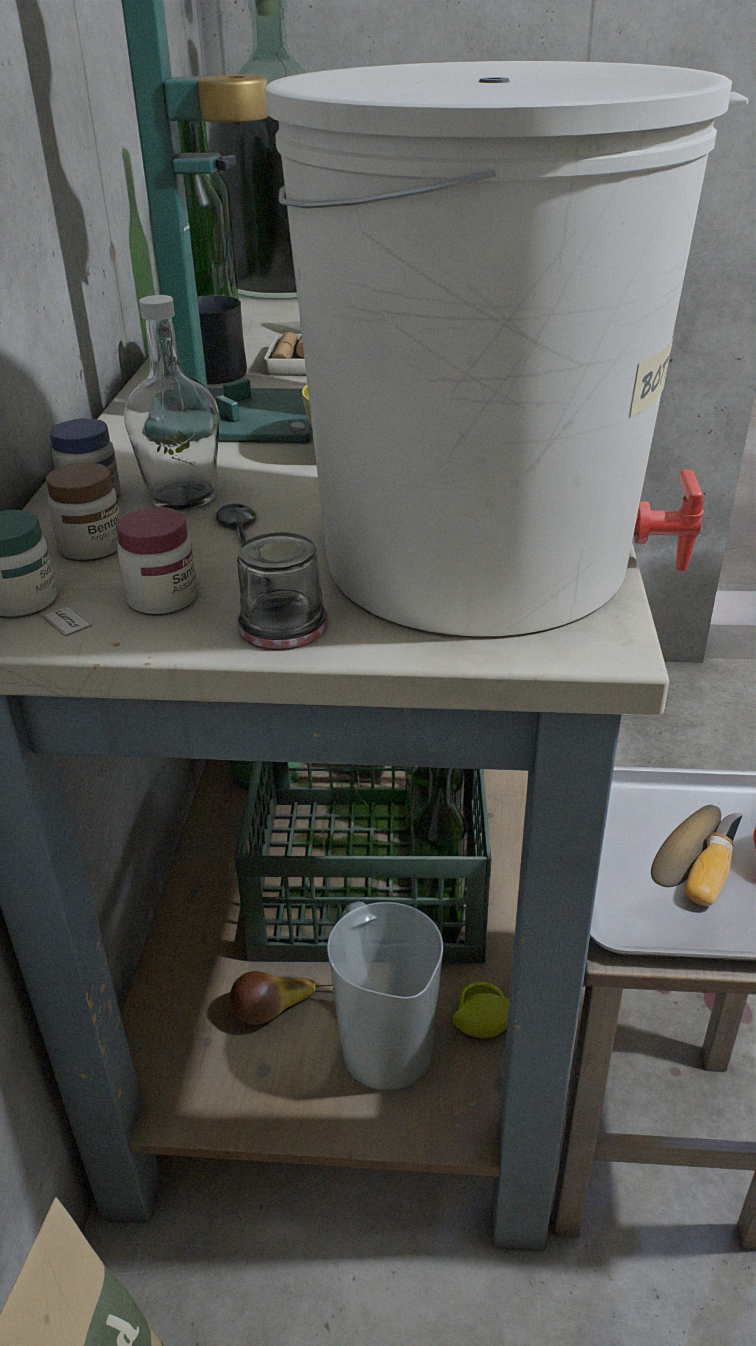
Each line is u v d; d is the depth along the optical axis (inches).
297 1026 53.09
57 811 38.10
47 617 33.57
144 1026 53.25
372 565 32.09
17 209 40.64
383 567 31.78
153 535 32.17
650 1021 61.20
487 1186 53.13
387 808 66.68
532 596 31.34
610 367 27.70
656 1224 51.38
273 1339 47.38
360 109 23.99
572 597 32.01
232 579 35.55
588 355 27.12
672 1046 59.77
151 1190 51.97
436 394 27.55
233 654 31.67
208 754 35.09
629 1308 48.20
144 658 31.58
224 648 31.96
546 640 32.01
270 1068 51.09
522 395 27.31
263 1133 48.25
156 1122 48.81
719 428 80.07
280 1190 53.15
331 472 31.75
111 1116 46.56
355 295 27.15
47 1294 33.17
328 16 66.75
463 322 26.21
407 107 23.43
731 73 66.80
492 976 55.49
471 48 67.13
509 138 23.59
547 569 30.89
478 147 23.75
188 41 64.29
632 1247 50.48
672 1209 51.98
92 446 39.33
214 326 50.67
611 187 24.66
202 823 65.82
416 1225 51.55
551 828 34.72
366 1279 49.47
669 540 85.76
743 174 70.03
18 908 39.10
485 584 30.89
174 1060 51.56
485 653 31.47
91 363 49.19
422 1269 49.81
